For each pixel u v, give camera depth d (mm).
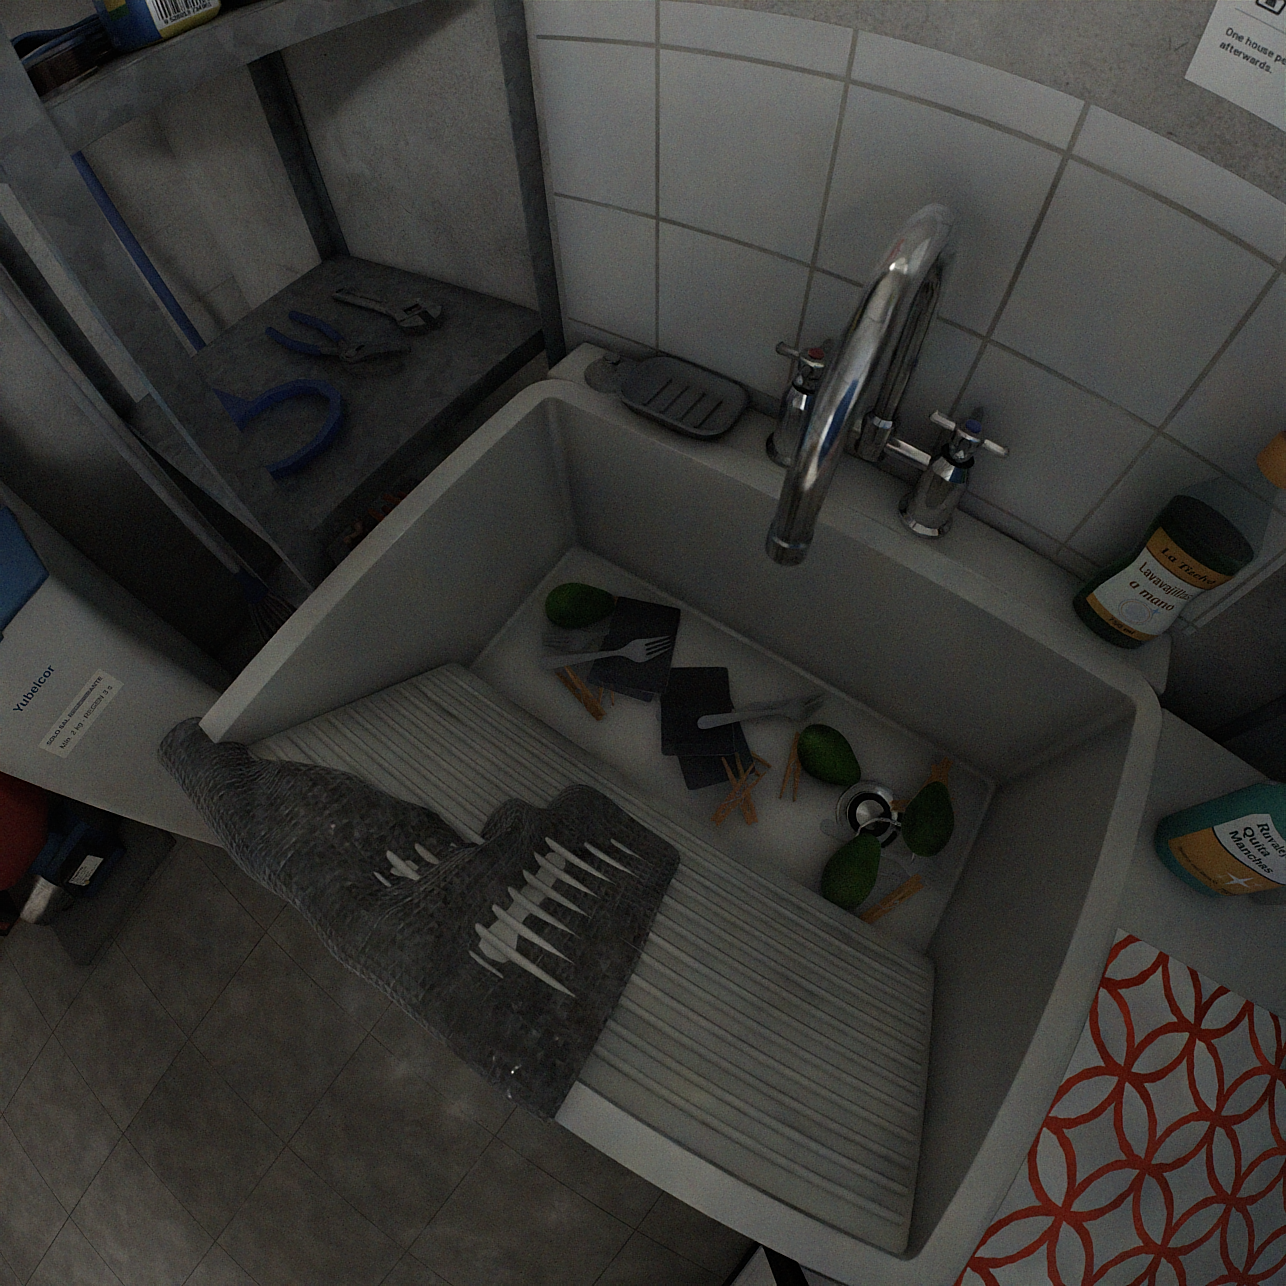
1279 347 261
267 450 555
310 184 652
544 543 769
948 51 258
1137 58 200
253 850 385
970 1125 327
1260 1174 272
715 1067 380
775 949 504
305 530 492
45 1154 817
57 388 797
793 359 478
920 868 627
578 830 536
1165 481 385
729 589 709
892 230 376
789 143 363
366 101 504
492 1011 349
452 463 563
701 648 772
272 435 566
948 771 693
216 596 1372
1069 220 297
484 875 437
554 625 788
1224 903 386
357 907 377
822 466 277
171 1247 771
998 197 314
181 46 202
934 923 610
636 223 491
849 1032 440
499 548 683
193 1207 827
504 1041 336
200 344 914
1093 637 473
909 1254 274
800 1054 408
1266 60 156
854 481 550
